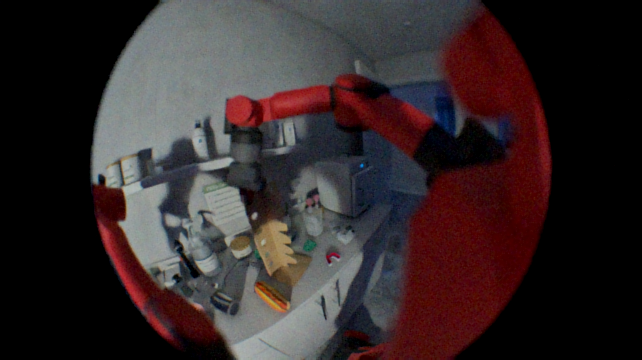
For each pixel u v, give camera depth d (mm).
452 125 3793
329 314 524
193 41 374
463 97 56
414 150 225
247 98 271
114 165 147
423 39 995
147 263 266
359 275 698
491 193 55
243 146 317
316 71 999
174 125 425
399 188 3132
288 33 766
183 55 365
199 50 418
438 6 419
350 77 278
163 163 322
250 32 584
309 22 875
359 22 921
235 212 671
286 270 495
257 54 655
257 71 680
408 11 637
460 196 74
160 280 266
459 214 63
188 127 477
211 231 576
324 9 754
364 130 338
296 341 365
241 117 280
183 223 471
